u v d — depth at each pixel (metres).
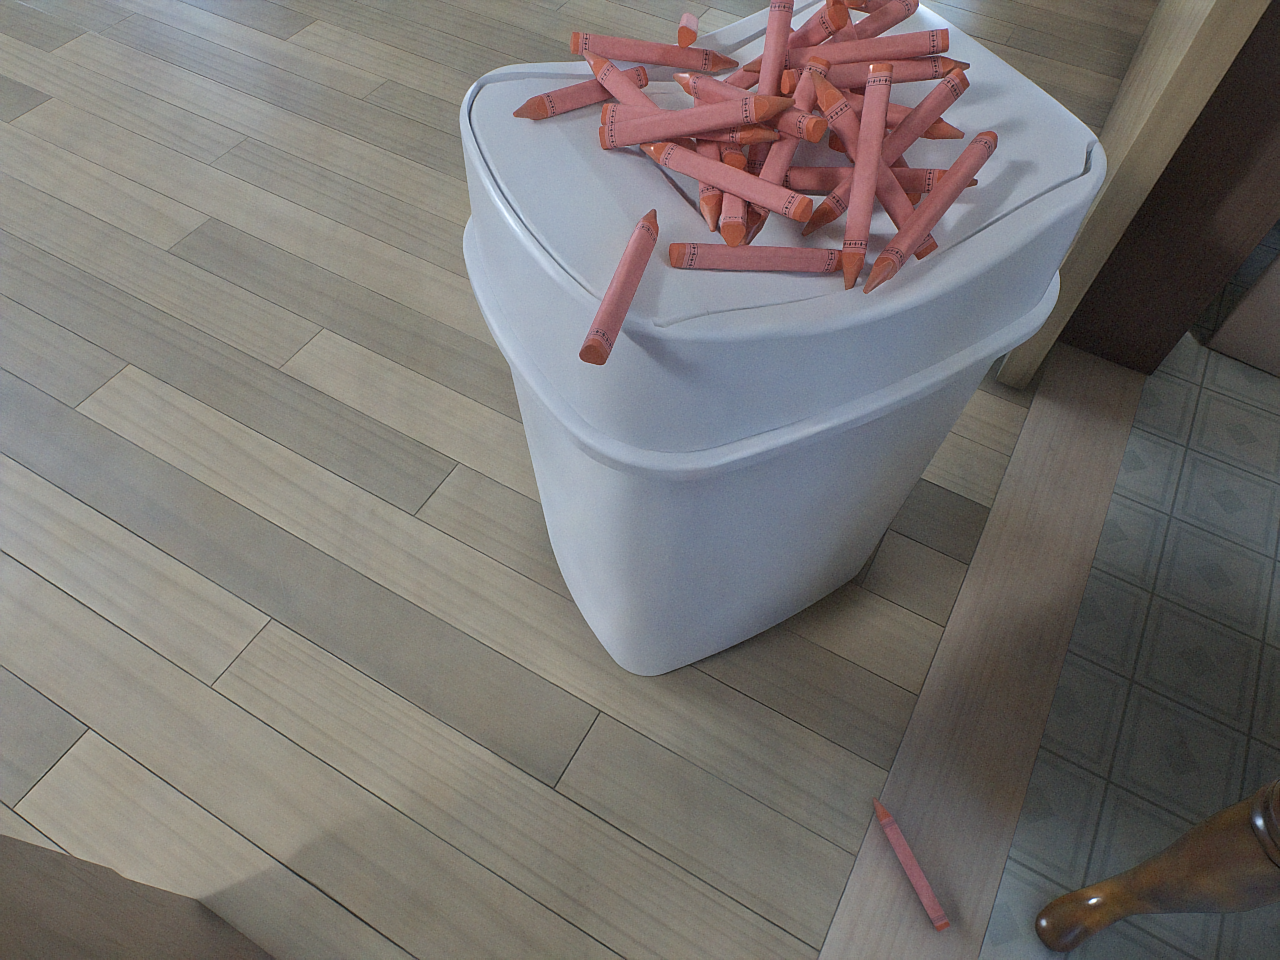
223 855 0.632
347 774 0.668
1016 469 0.857
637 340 0.348
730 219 0.366
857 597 0.770
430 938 0.606
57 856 0.475
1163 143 0.657
